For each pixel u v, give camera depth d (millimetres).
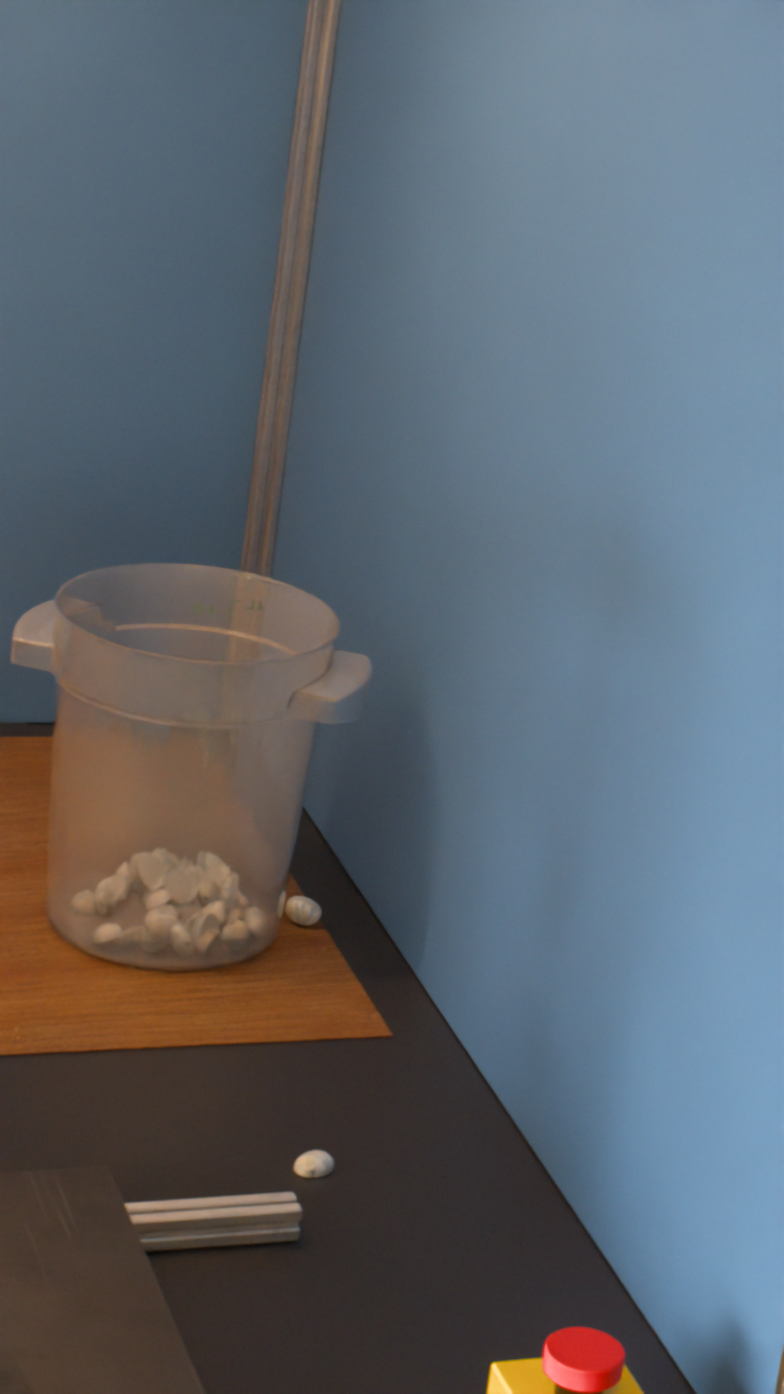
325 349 2309
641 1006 1730
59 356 2320
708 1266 1638
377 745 2166
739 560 1634
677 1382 1654
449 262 2065
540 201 1917
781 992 1570
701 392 1686
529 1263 1747
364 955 2094
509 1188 1824
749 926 1607
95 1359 1548
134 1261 1640
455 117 2065
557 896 1850
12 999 1955
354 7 2274
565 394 1867
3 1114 1819
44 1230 1656
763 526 1609
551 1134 1845
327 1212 1768
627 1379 1552
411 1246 1746
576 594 1840
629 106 1793
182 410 2369
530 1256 1755
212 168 2323
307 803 2309
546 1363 1520
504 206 1974
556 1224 1793
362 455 2219
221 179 2328
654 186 1755
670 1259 1682
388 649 2151
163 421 2366
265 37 2310
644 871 1733
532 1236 1776
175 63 2289
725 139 1669
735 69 1661
